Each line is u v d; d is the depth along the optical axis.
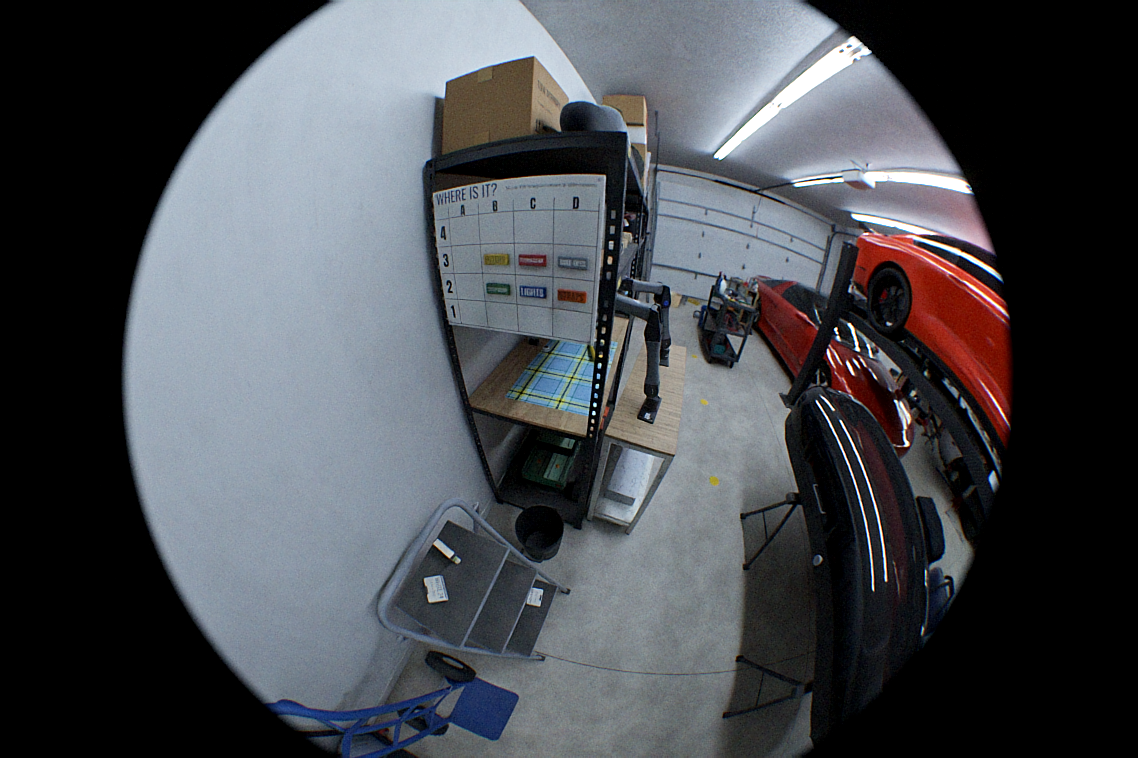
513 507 1.566
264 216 0.181
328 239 0.365
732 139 1.817
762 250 4.411
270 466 0.292
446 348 0.924
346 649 0.322
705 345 3.569
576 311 0.663
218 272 0.120
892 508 0.362
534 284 0.653
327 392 0.464
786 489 1.545
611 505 1.452
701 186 4.181
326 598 0.353
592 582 1.170
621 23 0.431
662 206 4.716
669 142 2.682
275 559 0.234
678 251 5.189
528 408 1.053
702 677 0.585
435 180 0.554
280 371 0.324
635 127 1.613
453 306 0.770
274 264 0.252
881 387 1.433
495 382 1.190
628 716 0.458
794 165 1.743
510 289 0.681
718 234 4.634
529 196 0.520
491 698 0.538
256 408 0.264
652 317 0.871
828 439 0.818
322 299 0.403
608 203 0.500
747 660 0.548
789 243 4.013
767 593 0.917
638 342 3.518
